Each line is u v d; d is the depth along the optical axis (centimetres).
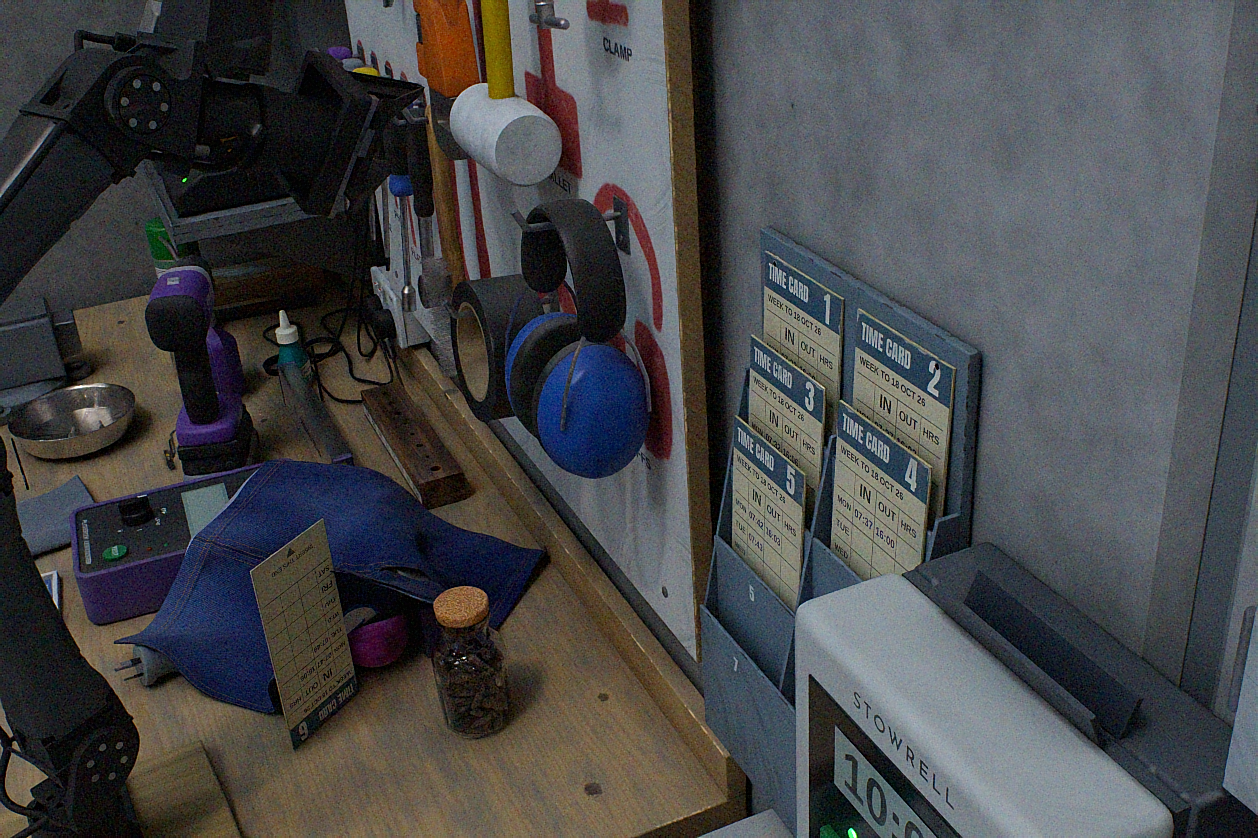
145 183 192.2
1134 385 55.8
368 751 115.2
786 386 79.9
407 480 153.0
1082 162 55.3
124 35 94.9
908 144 66.3
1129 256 54.2
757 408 84.0
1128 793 51.9
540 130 95.9
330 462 150.4
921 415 69.1
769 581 85.1
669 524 100.0
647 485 102.3
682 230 85.9
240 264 209.4
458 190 130.5
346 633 118.8
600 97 91.5
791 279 78.5
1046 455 62.4
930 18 62.2
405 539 132.8
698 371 91.0
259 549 134.9
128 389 171.1
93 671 95.7
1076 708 53.9
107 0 193.7
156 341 144.4
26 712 92.9
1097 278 56.3
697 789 108.7
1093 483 59.8
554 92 99.5
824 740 64.2
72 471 161.9
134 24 196.5
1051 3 54.7
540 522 138.3
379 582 119.1
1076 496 61.2
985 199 61.8
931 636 61.1
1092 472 59.7
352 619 119.4
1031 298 60.6
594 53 90.6
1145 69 50.9
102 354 191.4
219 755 115.9
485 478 154.2
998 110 59.4
